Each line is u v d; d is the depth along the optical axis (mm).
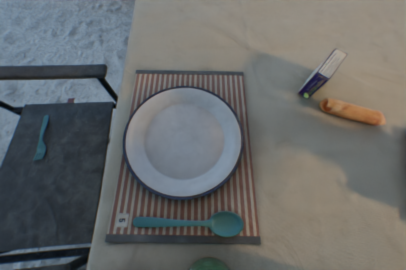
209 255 301
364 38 494
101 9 1594
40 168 625
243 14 528
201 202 328
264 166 359
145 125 378
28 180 610
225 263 297
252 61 460
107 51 1411
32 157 639
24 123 686
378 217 327
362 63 462
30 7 1584
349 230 318
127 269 293
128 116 393
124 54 1401
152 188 317
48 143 659
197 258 299
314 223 321
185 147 364
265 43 485
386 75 448
